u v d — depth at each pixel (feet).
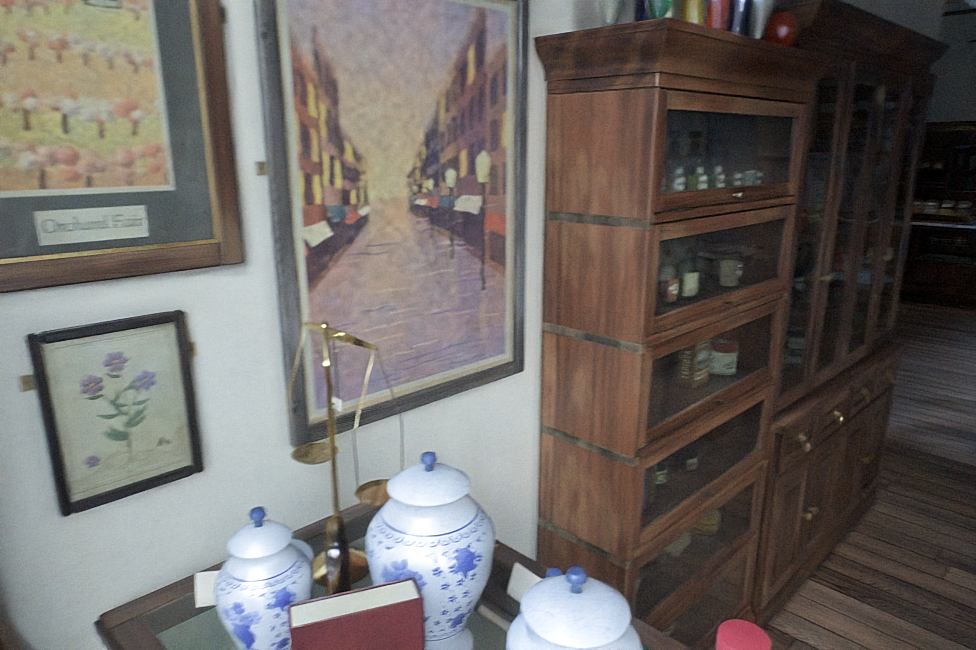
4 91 2.915
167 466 3.728
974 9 28.839
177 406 3.705
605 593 2.291
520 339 5.577
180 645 4.017
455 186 4.829
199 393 3.811
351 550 3.861
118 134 3.254
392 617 2.522
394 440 4.911
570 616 2.185
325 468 4.523
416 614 2.557
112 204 3.293
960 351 19.753
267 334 4.040
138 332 3.489
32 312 3.167
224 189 3.618
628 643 2.251
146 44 3.267
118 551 3.656
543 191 5.554
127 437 3.548
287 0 3.716
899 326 22.494
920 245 27.243
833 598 8.978
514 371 5.599
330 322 4.300
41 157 3.053
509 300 5.462
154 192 3.417
